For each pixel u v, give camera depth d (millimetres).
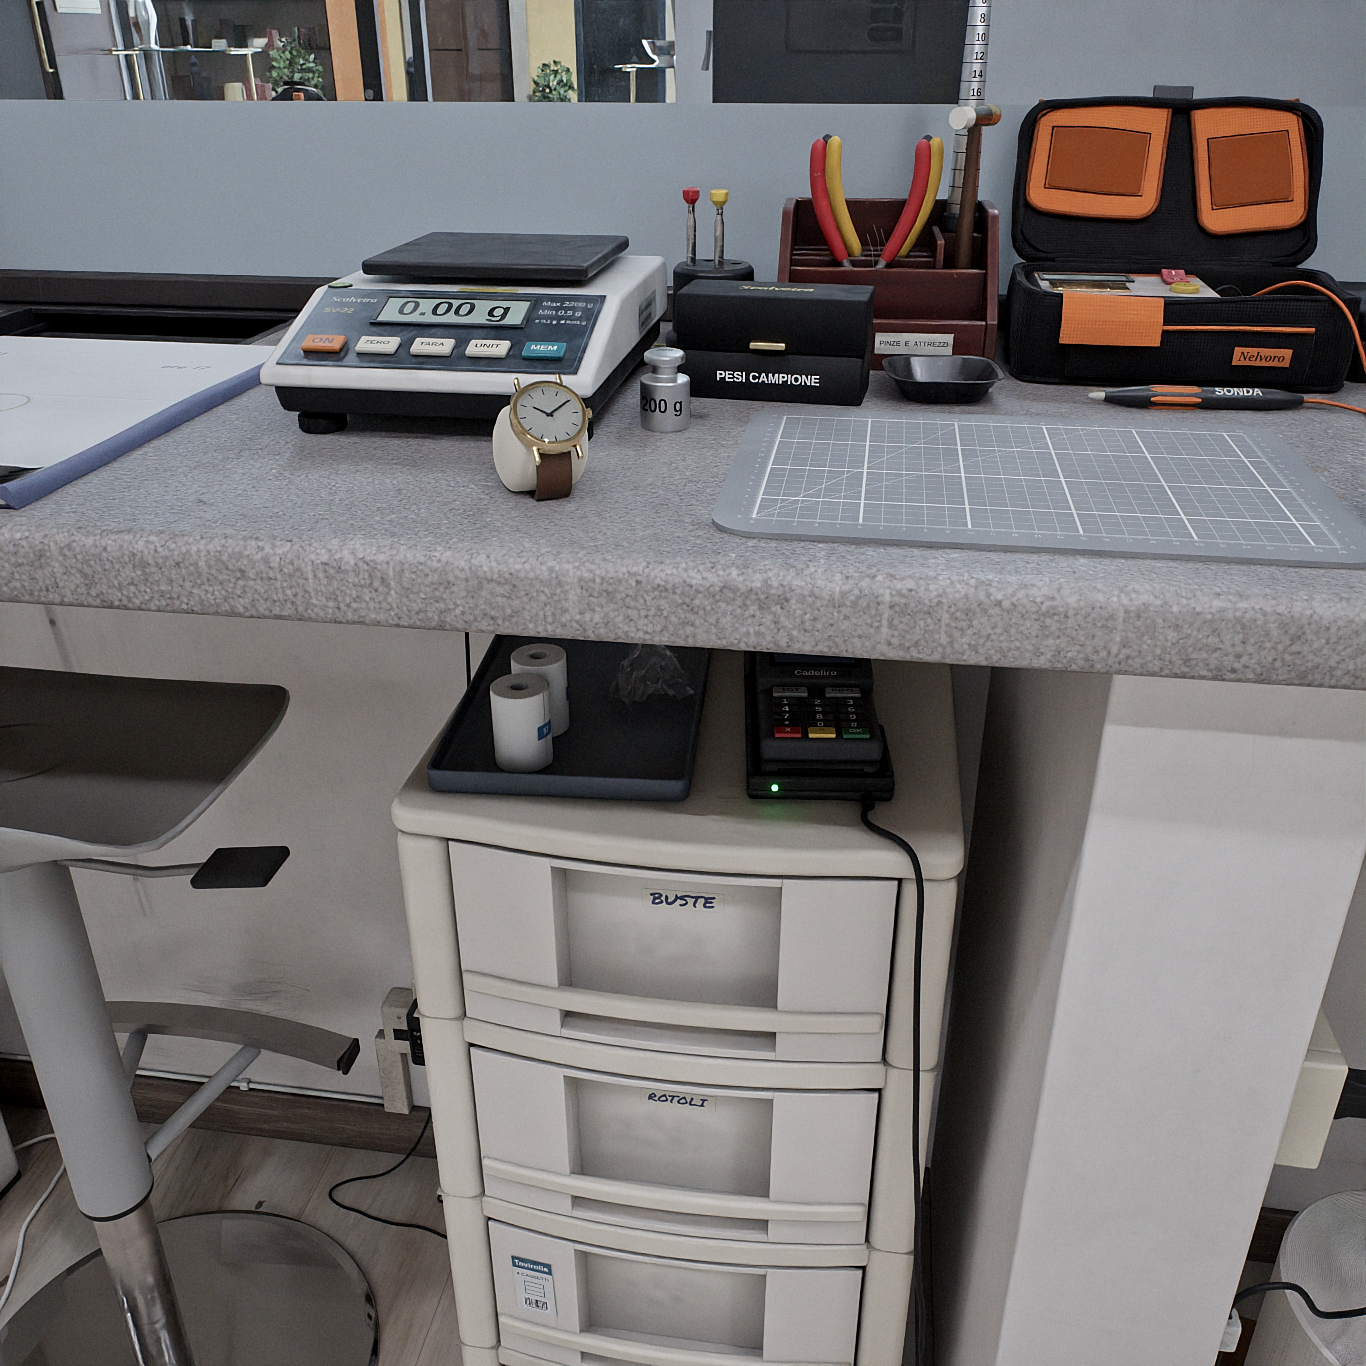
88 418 736
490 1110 936
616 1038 871
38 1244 1412
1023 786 858
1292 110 890
